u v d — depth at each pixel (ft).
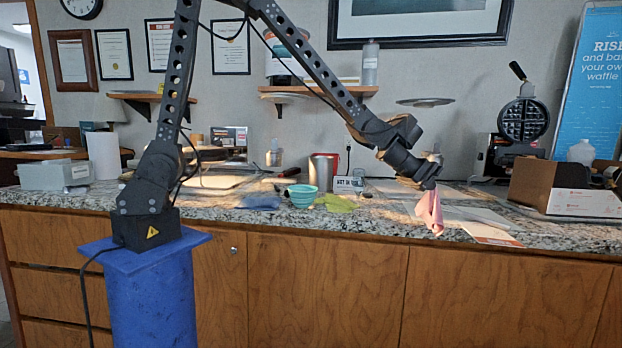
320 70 1.694
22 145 4.489
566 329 2.353
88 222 3.036
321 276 2.664
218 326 3.007
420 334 2.601
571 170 2.531
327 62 4.664
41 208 3.320
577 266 2.237
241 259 2.785
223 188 3.364
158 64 5.177
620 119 3.887
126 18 5.138
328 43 4.532
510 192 3.138
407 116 1.854
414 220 2.479
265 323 2.889
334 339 2.779
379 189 3.738
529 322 2.396
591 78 3.850
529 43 4.111
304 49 1.642
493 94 4.325
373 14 4.364
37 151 4.595
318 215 2.554
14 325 3.536
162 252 1.515
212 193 3.164
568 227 2.400
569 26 3.987
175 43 1.457
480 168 3.882
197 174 4.363
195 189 3.412
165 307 1.567
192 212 2.754
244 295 2.866
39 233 3.194
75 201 2.985
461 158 4.594
